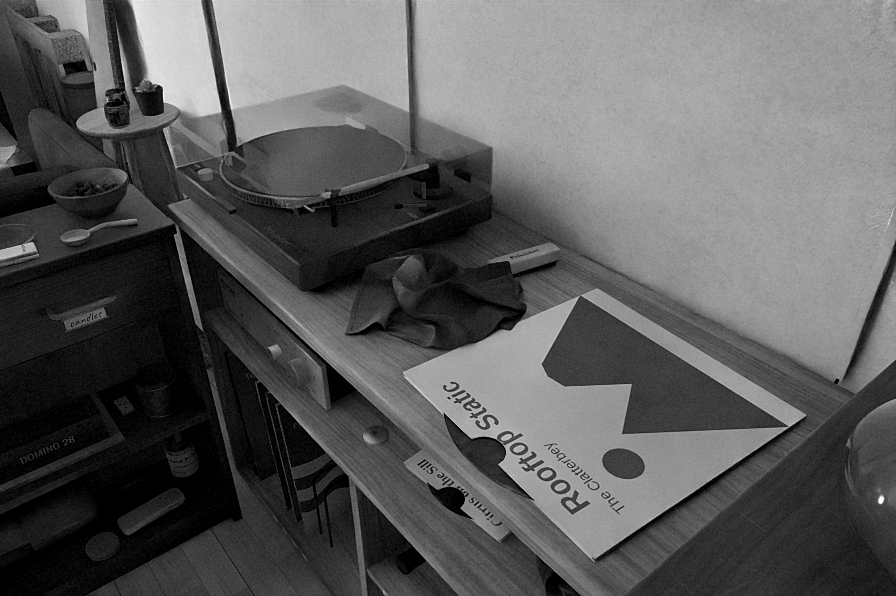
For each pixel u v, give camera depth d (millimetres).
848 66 716
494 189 1220
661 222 967
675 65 867
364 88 1427
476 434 755
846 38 708
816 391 817
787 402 802
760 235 858
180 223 1209
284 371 1206
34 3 3416
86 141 1503
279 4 1577
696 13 822
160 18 2185
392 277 1014
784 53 761
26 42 3162
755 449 734
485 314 933
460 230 1098
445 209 1064
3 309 1073
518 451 734
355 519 1075
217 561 1484
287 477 1396
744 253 884
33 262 1077
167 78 2328
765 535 458
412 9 1222
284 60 1651
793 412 780
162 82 2382
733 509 475
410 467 1014
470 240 1123
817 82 745
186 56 2127
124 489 1513
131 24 2422
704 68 839
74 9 2923
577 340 892
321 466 1388
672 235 960
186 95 2245
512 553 900
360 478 1006
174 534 1498
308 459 1362
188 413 1390
